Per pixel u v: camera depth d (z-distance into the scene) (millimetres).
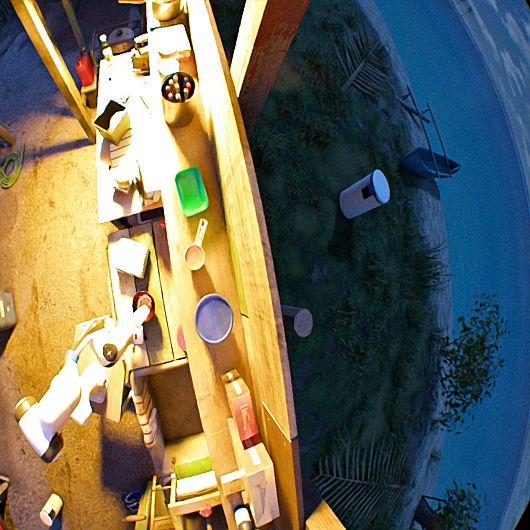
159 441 1118
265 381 476
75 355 625
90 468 1471
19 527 1070
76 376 590
